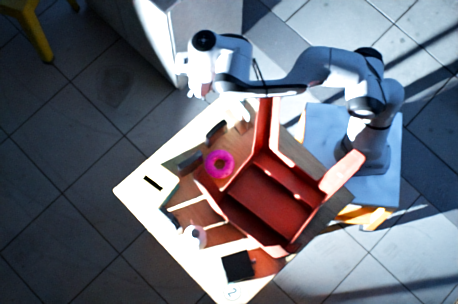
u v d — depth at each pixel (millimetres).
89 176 3051
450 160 3084
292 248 1916
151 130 3120
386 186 2484
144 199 2190
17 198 3017
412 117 3147
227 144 2342
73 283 2904
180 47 2780
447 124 3137
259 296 2893
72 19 3293
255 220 2249
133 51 3241
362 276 2920
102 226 2981
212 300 2887
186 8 2542
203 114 2375
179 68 1906
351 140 2302
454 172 3067
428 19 3308
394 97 1911
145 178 2299
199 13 2672
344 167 1999
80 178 3048
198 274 2206
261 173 2298
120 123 3129
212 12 2768
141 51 3114
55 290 2894
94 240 2962
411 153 3092
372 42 3263
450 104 3168
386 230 2982
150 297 2889
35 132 3114
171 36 2633
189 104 3159
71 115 3140
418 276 2920
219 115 2374
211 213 2268
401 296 2893
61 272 2918
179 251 2228
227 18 2949
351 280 2915
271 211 2259
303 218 2252
